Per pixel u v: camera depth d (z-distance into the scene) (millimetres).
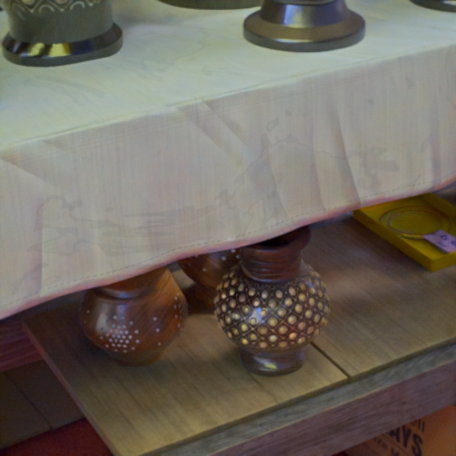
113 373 1126
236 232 834
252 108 802
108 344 1095
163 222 805
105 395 1093
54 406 1590
